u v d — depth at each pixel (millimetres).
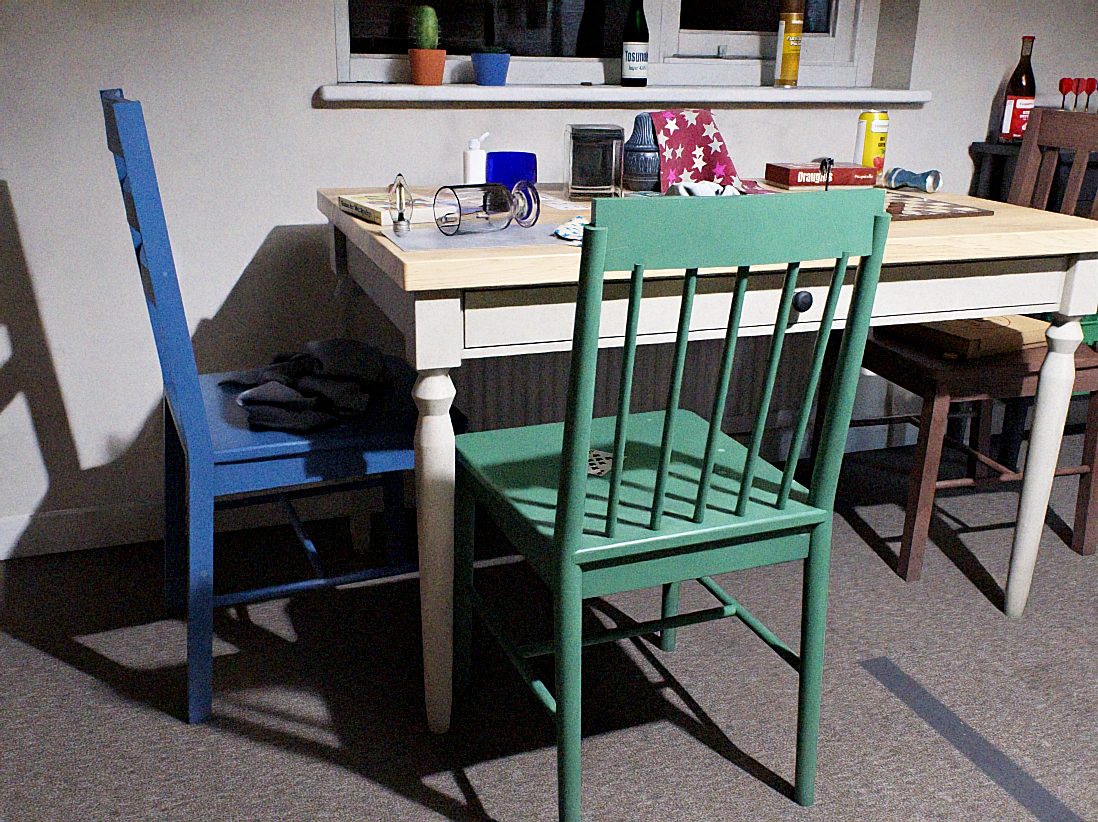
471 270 1420
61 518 2221
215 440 1610
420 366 1457
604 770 1603
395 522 2153
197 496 1578
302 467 1640
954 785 1587
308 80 2130
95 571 2165
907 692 1815
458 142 2274
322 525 2393
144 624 1974
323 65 2131
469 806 1521
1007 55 2687
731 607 1660
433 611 1598
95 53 1986
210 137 2101
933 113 2665
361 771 1589
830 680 1845
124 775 1569
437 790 1552
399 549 2177
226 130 2107
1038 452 1944
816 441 2508
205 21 2033
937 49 2610
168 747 1633
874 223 1253
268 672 1833
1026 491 1979
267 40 2081
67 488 2219
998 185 2695
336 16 2251
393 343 2365
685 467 1546
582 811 1516
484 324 1491
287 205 2193
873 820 1511
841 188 2205
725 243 1169
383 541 2322
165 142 2075
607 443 1632
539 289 1504
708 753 1647
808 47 2678
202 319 2206
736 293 1215
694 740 1677
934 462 2119
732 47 2607
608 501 1297
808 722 1500
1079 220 1860
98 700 1745
